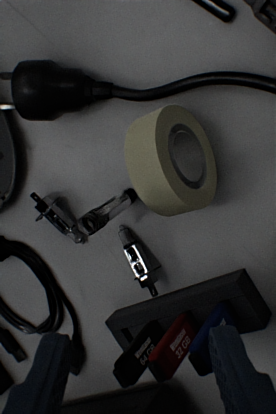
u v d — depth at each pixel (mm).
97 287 331
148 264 280
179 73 229
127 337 313
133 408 309
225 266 262
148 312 289
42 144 301
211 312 244
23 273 373
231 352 159
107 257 312
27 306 390
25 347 420
